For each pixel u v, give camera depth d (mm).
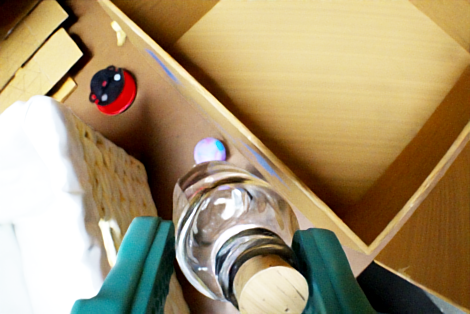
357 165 386
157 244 77
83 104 451
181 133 424
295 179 212
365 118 393
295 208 391
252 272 68
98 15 475
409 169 270
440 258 132
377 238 200
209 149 379
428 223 167
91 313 53
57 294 393
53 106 223
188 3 400
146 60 449
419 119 384
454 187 170
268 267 67
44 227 408
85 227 208
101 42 465
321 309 63
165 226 85
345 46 412
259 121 410
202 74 430
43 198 345
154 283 65
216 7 445
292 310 69
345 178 385
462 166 179
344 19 418
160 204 413
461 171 176
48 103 221
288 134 402
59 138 216
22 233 406
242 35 432
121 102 421
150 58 353
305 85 410
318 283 69
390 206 232
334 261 76
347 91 402
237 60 427
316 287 69
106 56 460
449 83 386
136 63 450
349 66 406
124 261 70
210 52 434
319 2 427
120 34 452
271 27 429
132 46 456
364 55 406
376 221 234
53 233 408
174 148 422
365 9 417
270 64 420
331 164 390
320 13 424
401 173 288
